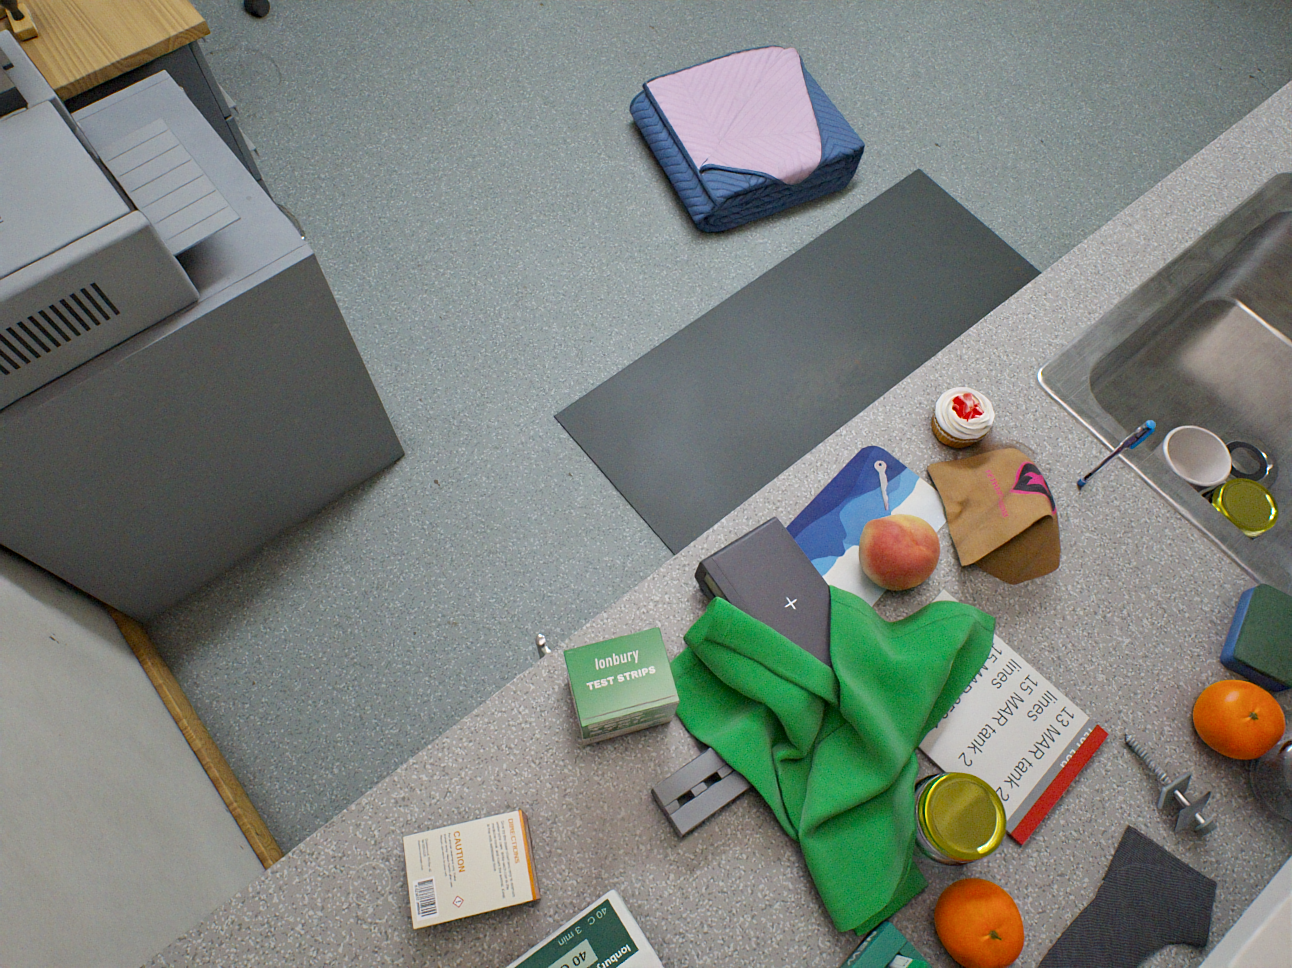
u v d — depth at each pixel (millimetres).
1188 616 984
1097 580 997
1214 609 989
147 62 1513
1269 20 2723
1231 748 884
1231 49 2665
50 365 1235
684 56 2561
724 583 912
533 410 2078
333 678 1810
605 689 812
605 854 861
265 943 819
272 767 1736
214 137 1458
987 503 1015
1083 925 851
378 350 2126
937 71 2578
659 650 828
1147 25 2692
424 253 2245
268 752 1747
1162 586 997
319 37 2532
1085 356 1114
